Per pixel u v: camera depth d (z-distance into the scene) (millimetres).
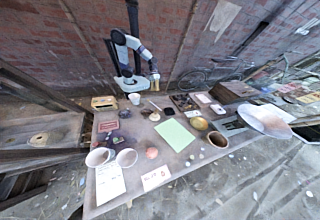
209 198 863
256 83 2266
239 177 1028
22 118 421
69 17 678
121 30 357
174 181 916
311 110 2446
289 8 1132
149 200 795
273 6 1055
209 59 1593
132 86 623
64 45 867
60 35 795
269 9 1075
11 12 623
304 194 1001
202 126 564
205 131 542
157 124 528
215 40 1266
